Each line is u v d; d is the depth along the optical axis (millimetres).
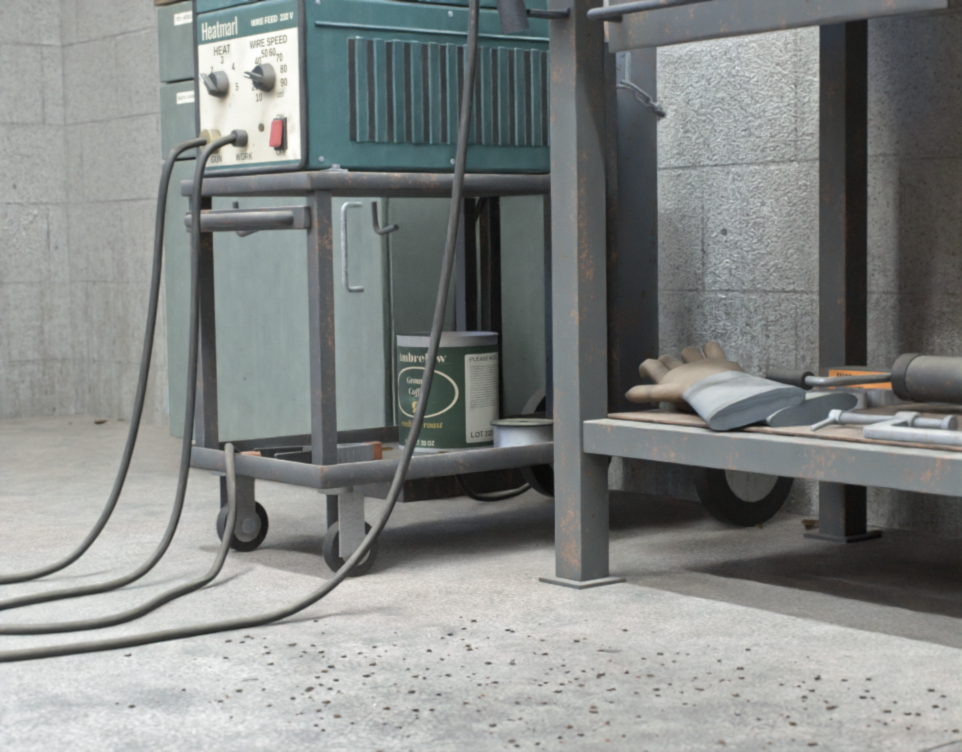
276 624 2125
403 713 1714
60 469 3654
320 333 2348
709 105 2997
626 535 2727
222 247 3420
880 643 1977
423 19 2457
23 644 2039
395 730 1654
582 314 2303
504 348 3198
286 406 3283
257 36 2420
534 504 3064
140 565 2535
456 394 2697
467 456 2488
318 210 2336
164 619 2164
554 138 2311
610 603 2218
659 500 3088
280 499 3172
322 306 2348
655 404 2427
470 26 2224
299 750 1594
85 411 4827
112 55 4585
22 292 4759
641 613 2156
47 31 4762
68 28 4760
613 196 2673
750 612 2152
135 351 4589
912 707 1707
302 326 3225
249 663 1929
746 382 2223
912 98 2679
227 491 2426
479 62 2518
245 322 3374
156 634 2034
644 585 2330
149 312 2472
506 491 3229
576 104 2277
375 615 2168
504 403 3205
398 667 1900
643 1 2095
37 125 4762
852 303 2625
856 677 1826
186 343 3549
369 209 3044
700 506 3012
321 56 2359
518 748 1589
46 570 2423
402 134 2445
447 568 2474
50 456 3886
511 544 2662
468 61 2225
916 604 2183
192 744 1618
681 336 3082
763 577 2372
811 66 2824
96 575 2462
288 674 1877
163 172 2468
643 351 2809
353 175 2364
